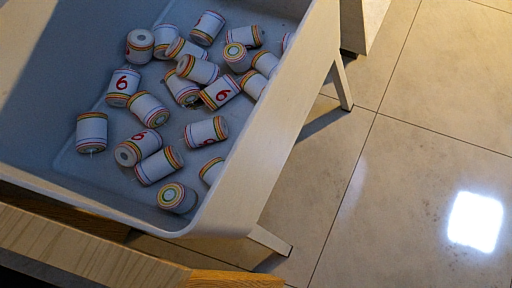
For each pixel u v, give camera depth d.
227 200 0.717
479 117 1.654
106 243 0.605
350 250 1.403
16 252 0.590
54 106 0.899
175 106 1.012
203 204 0.639
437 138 1.601
